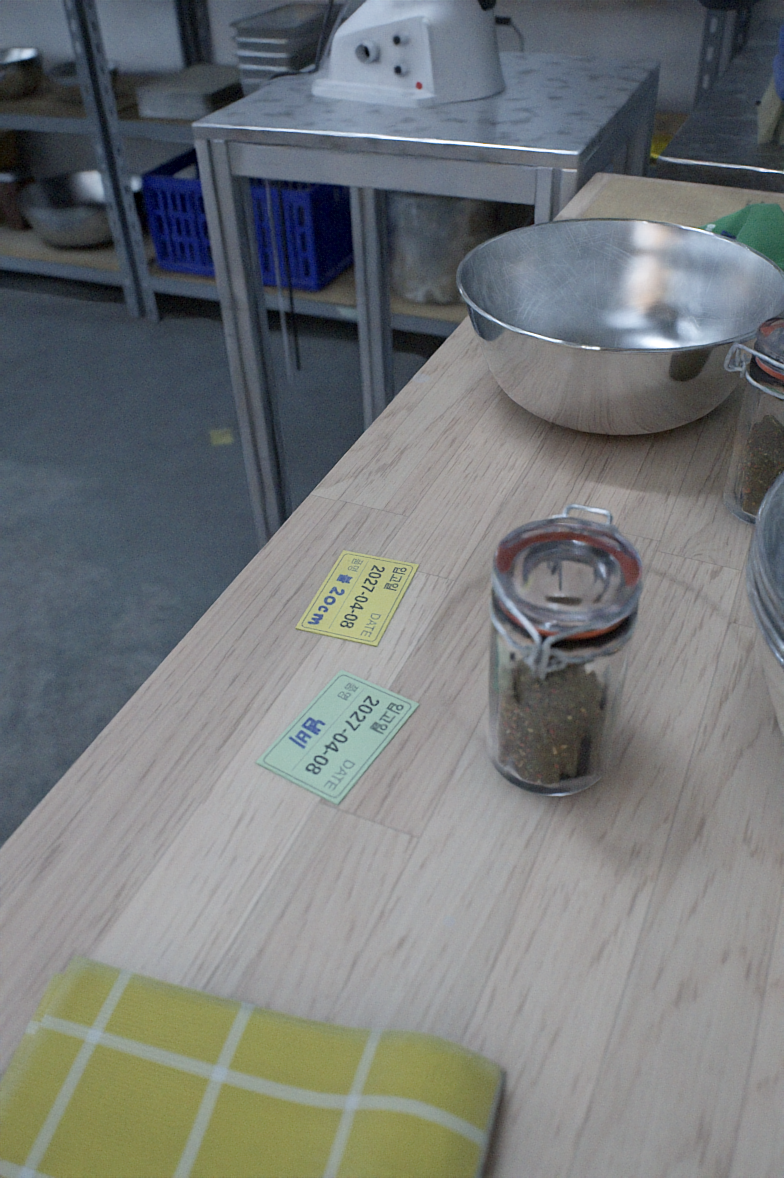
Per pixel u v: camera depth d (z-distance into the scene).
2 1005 0.307
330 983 0.310
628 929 0.320
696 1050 0.288
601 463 0.534
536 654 0.301
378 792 0.368
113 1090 0.278
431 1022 0.299
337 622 0.441
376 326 1.527
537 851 0.345
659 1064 0.285
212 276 2.640
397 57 1.029
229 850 0.350
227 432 2.272
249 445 1.276
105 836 0.357
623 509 0.501
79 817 0.364
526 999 0.303
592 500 0.508
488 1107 0.265
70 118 2.454
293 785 0.372
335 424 2.280
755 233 0.687
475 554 0.477
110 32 2.757
